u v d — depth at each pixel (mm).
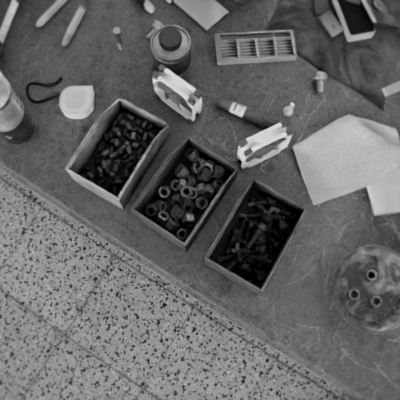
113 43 1107
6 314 1801
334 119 1072
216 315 1808
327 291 993
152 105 1075
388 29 1120
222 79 1090
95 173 1032
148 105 1075
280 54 1088
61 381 1752
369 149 1040
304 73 1094
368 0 1079
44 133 1061
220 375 1762
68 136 1060
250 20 1122
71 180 1039
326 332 976
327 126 1056
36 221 1877
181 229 995
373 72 1096
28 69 1093
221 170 1017
